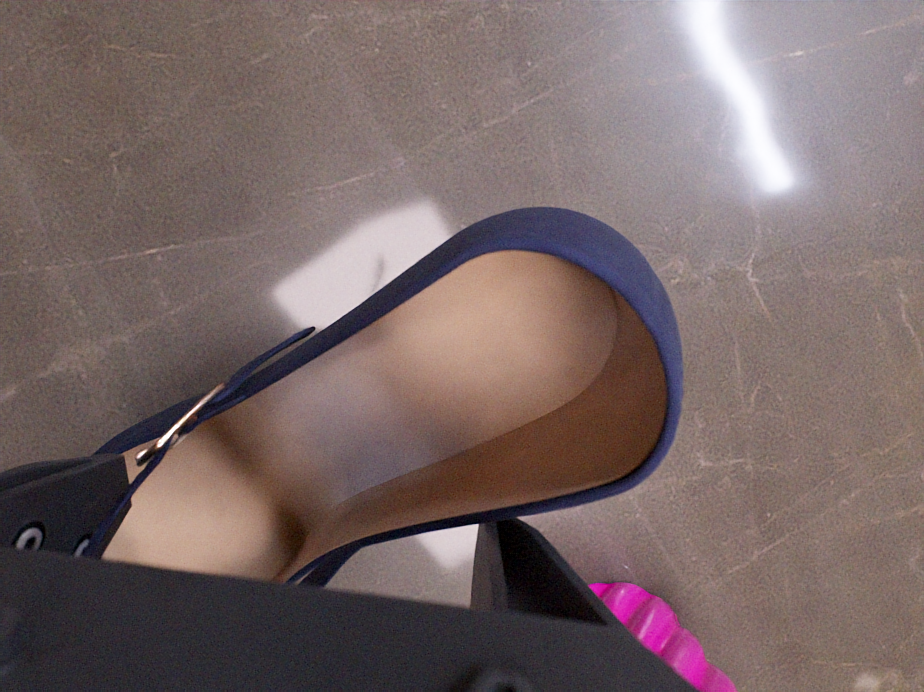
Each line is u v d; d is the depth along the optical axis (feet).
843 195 0.691
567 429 0.409
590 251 0.242
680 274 0.673
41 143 0.587
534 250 0.240
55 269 0.596
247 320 0.621
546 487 0.320
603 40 0.646
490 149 0.639
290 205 0.619
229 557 0.617
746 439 0.696
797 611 0.718
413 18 0.621
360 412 0.509
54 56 0.583
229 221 0.612
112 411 0.611
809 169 0.684
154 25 0.592
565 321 0.438
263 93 0.608
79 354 0.603
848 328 0.702
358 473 0.542
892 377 0.713
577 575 0.297
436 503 0.407
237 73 0.604
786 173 0.681
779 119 0.676
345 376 0.499
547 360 0.451
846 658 0.730
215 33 0.599
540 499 0.303
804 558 0.714
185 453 0.605
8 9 0.576
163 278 0.608
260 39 0.605
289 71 0.610
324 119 0.617
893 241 0.702
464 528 0.662
